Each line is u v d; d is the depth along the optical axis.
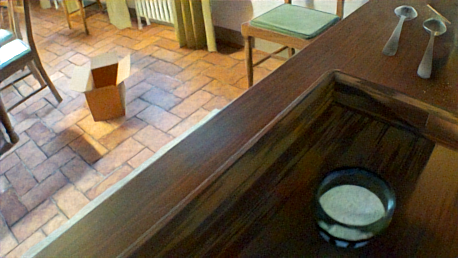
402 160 0.287
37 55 1.884
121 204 0.278
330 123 0.334
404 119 0.313
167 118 1.917
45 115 2.033
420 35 0.505
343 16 1.832
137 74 2.343
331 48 0.475
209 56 2.469
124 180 1.554
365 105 0.335
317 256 0.222
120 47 2.739
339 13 1.802
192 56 2.488
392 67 0.427
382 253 0.217
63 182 1.555
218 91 2.098
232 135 0.341
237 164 0.249
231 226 0.248
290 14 1.825
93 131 1.866
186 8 2.322
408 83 0.395
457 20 0.562
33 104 2.156
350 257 0.219
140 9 2.874
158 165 0.313
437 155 0.287
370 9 0.597
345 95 0.345
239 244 0.235
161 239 0.205
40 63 1.920
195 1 2.262
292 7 1.916
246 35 1.829
